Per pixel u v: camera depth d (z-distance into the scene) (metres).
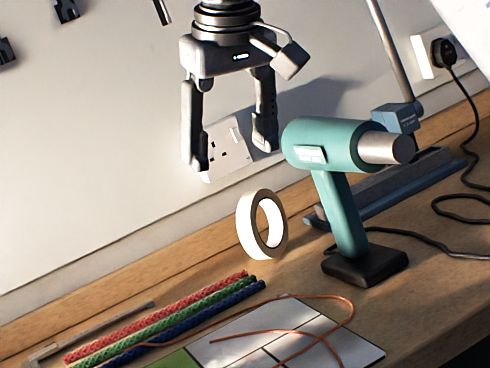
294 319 0.896
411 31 1.318
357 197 1.150
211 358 0.878
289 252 1.125
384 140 0.771
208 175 1.177
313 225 1.189
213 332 0.946
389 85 1.315
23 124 1.092
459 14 0.422
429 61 1.303
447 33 1.310
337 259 0.980
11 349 1.128
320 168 0.894
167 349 0.956
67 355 1.022
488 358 0.934
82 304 1.161
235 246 1.243
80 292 1.158
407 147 0.765
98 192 1.148
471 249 0.901
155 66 1.155
